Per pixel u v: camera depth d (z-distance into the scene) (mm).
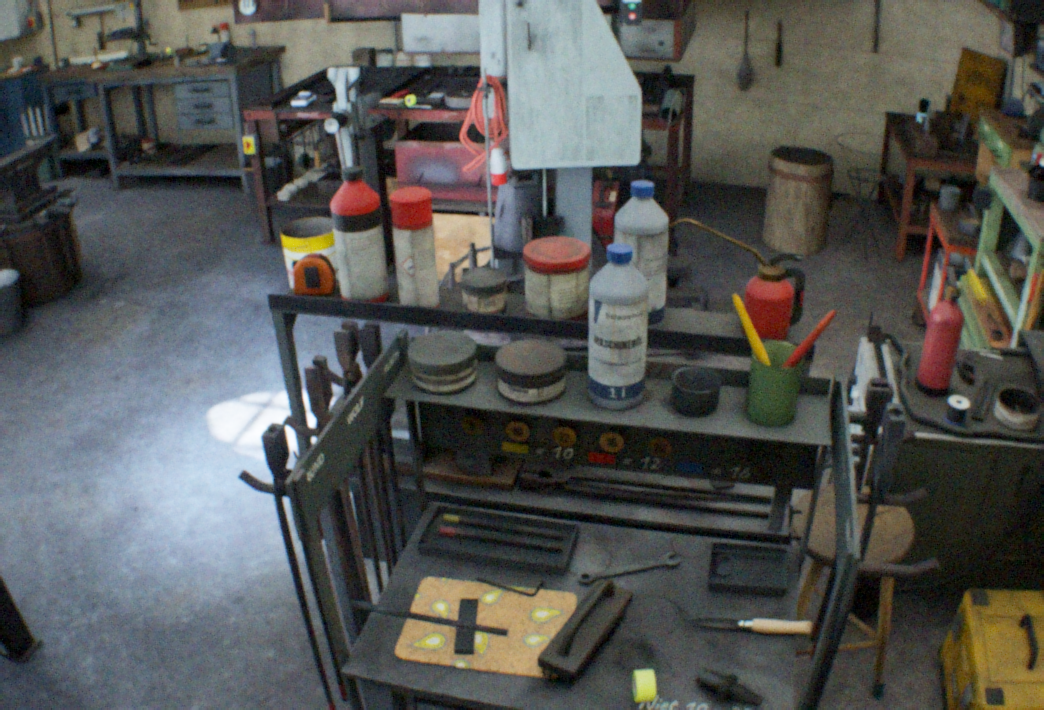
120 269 4637
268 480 2993
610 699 1181
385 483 1462
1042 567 2080
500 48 3133
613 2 3774
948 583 2174
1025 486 1974
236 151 5964
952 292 2010
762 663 1224
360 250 1423
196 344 3856
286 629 2380
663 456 1385
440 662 1242
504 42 3122
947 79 4864
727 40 5110
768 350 1244
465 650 1250
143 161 5929
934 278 3580
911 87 4953
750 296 1330
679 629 1296
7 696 2047
